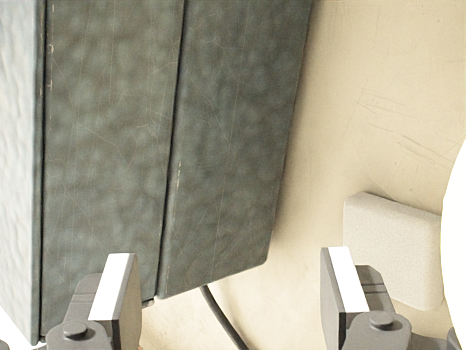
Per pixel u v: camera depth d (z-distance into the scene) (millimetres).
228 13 373
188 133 392
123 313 183
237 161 422
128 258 204
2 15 339
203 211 423
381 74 392
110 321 176
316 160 440
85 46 334
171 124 383
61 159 352
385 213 387
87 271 391
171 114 379
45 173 351
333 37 412
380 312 170
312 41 424
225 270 456
